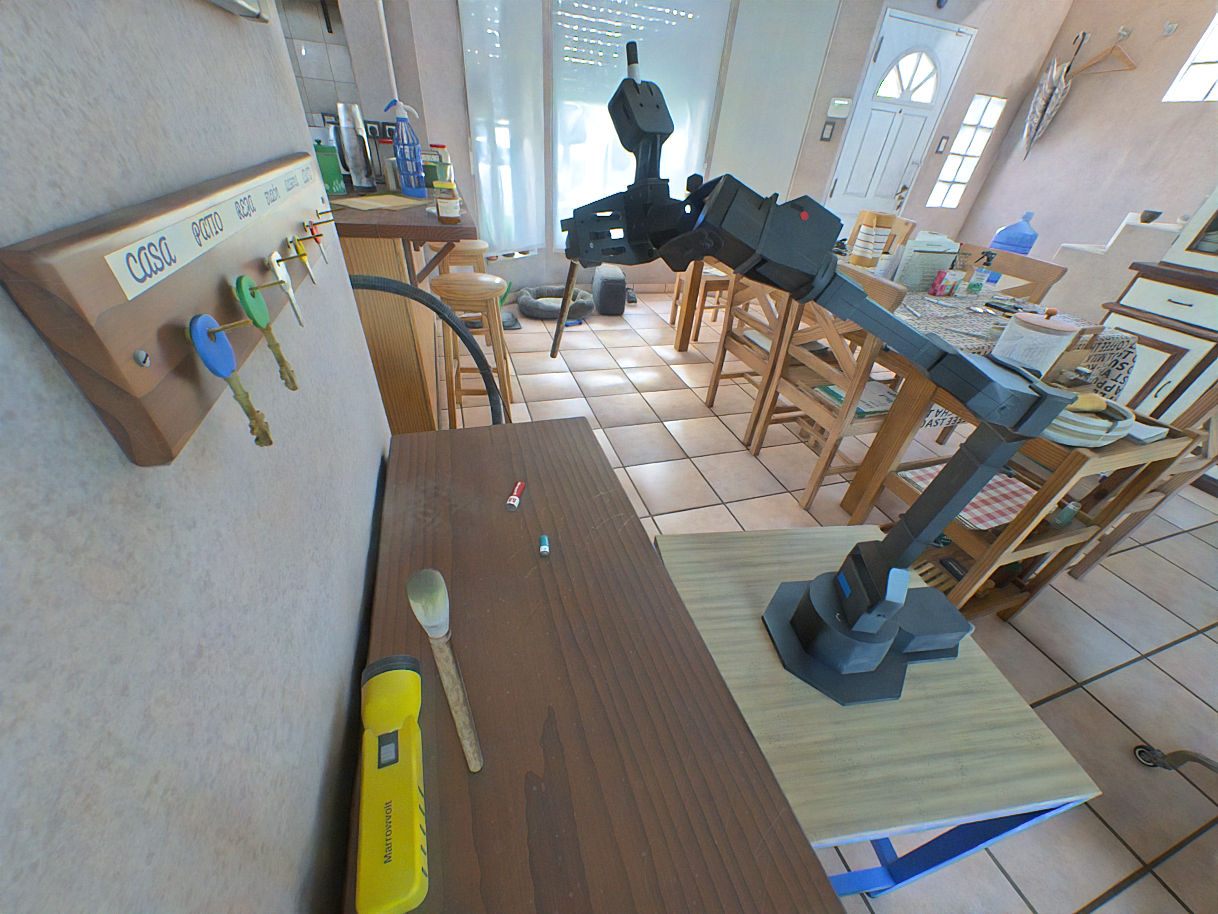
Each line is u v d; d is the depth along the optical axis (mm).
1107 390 1743
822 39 3151
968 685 648
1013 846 1015
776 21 3166
